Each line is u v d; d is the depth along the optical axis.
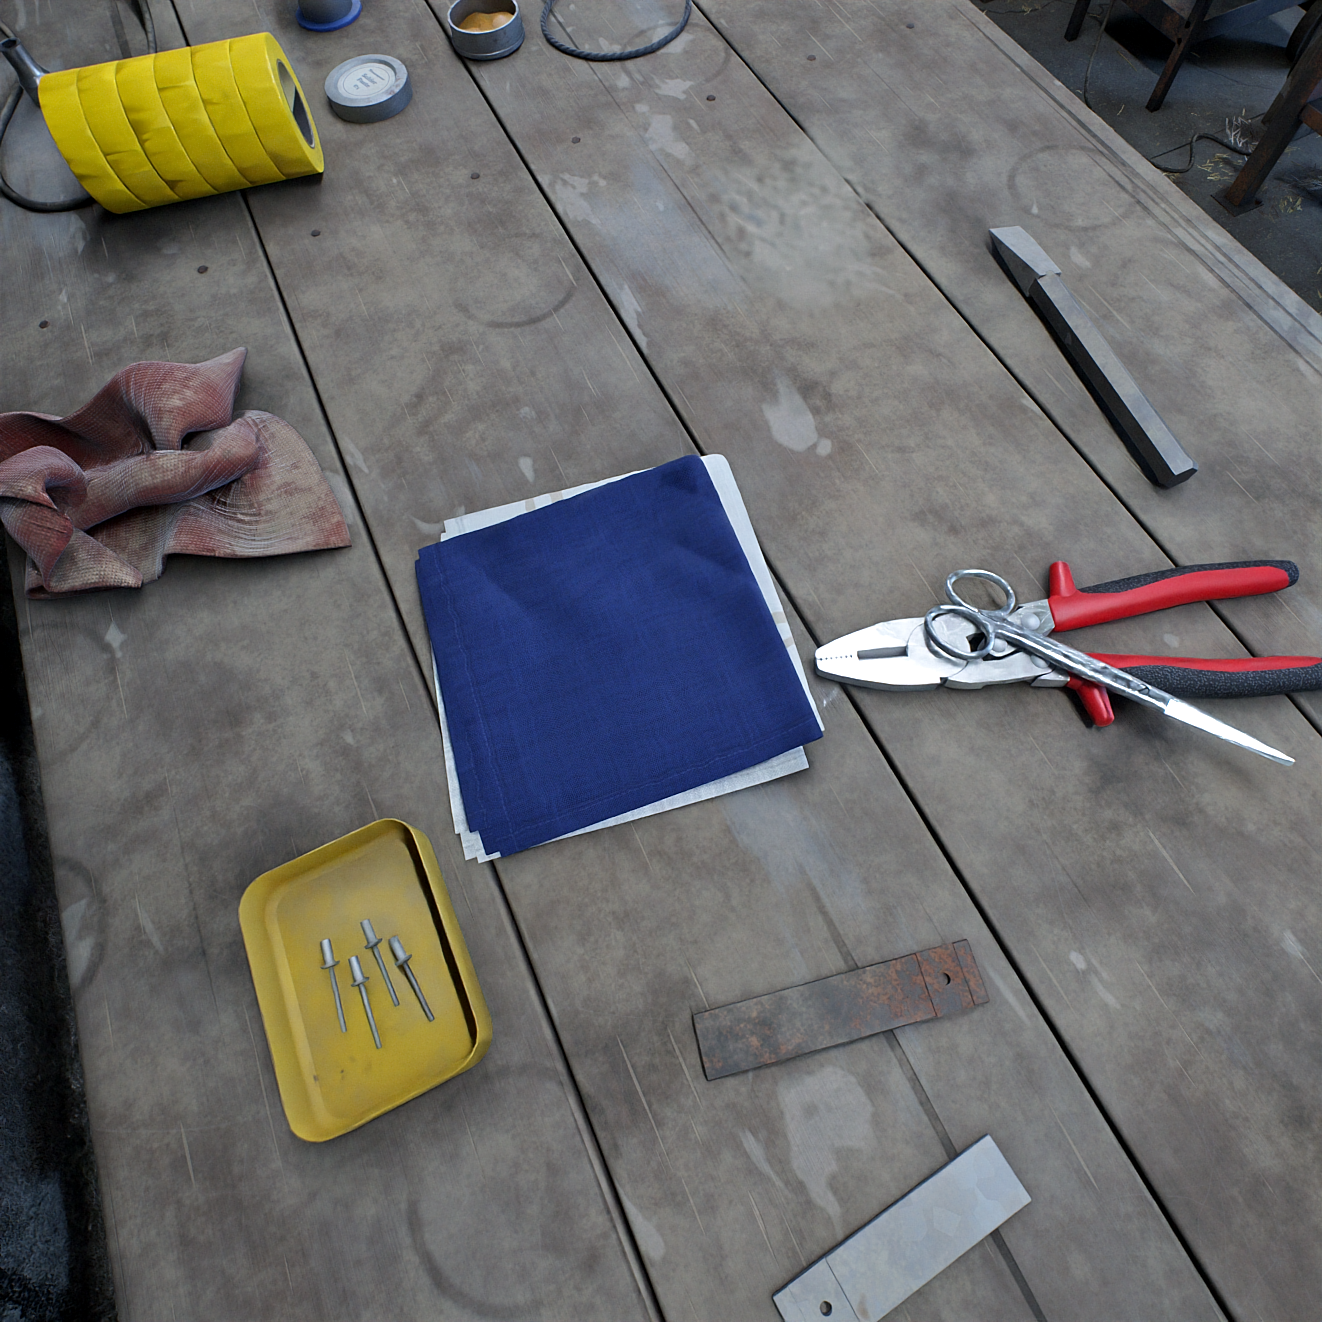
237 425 0.436
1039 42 2.017
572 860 0.355
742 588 0.386
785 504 0.427
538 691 0.374
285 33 0.618
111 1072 0.327
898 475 0.432
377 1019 0.328
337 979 0.335
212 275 0.513
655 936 0.341
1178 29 1.753
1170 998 0.324
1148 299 0.477
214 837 0.365
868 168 0.532
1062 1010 0.324
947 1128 0.309
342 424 0.460
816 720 0.357
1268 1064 0.314
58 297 0.510
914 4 0.604
